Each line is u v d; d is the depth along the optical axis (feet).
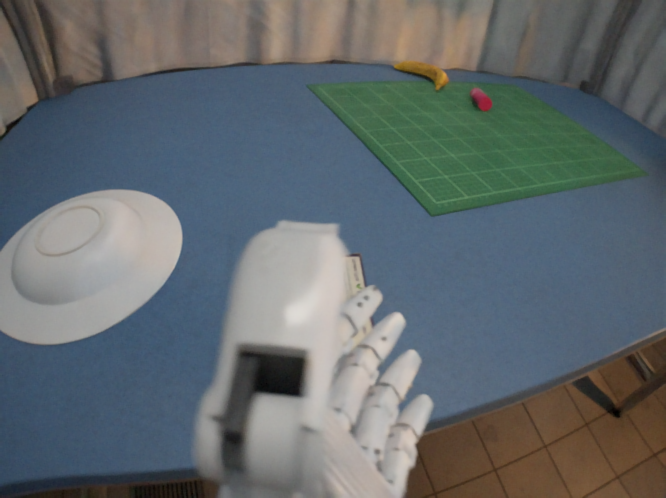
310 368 0.170
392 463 0.478
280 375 0.188
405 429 0.544
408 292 1.167
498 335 1.067
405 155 1.784
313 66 2.770
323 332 0.184
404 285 1.187
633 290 1.248
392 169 1.675
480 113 2.337
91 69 2.408
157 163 1.605
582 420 3.490
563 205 1.632
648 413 3.516
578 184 1.793
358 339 0.746
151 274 1.113
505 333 1.073
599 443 3.278
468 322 1.096
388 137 1.910
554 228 1.487
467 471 3.130
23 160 1.606
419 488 3.012
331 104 2.179
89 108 2.080
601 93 3.500
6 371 0.818
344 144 1.830
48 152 1.666
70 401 0.798
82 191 1.427
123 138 1.775
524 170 1.815
